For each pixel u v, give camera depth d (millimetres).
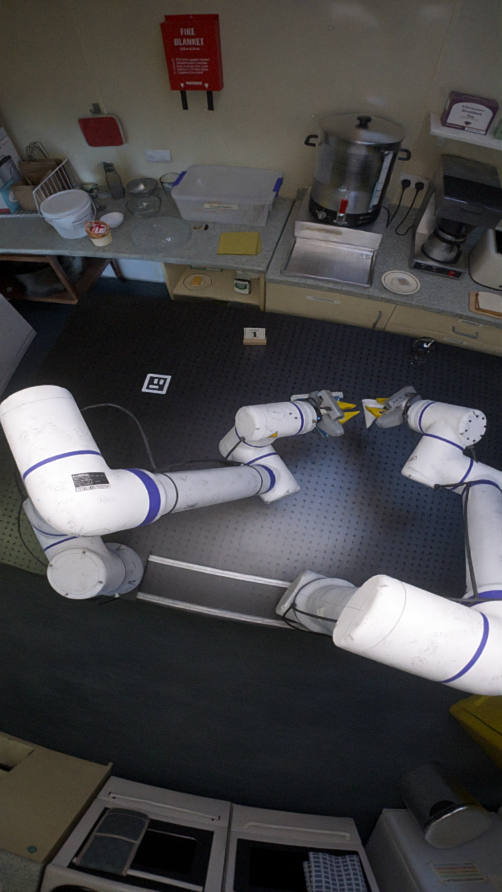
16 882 741
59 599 1951
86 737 1686
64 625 1904
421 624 427
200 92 1189
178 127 1378
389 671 1823
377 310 1625
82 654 1853
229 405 1480
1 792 1147
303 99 1166
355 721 1731
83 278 2282
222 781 1610
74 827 1134
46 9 821
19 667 1813
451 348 1564
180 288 1882
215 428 1451
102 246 1606
